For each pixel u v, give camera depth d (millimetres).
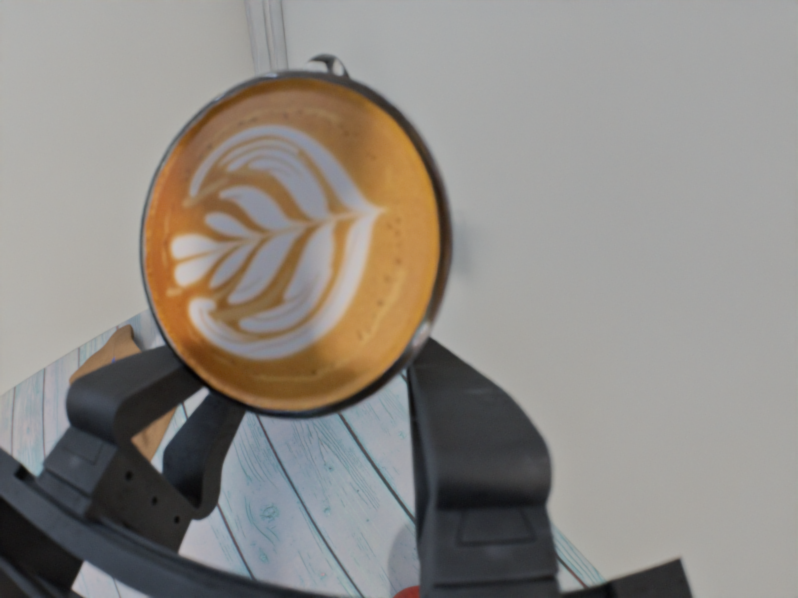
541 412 254
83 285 390
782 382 82
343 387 64
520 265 208
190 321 68
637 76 95
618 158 122
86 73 234
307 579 270
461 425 53
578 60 113
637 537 194
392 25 192
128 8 218
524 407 273
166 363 68
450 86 183
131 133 324
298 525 312
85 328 428
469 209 226
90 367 391
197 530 289
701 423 126
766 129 62
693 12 63
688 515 143
